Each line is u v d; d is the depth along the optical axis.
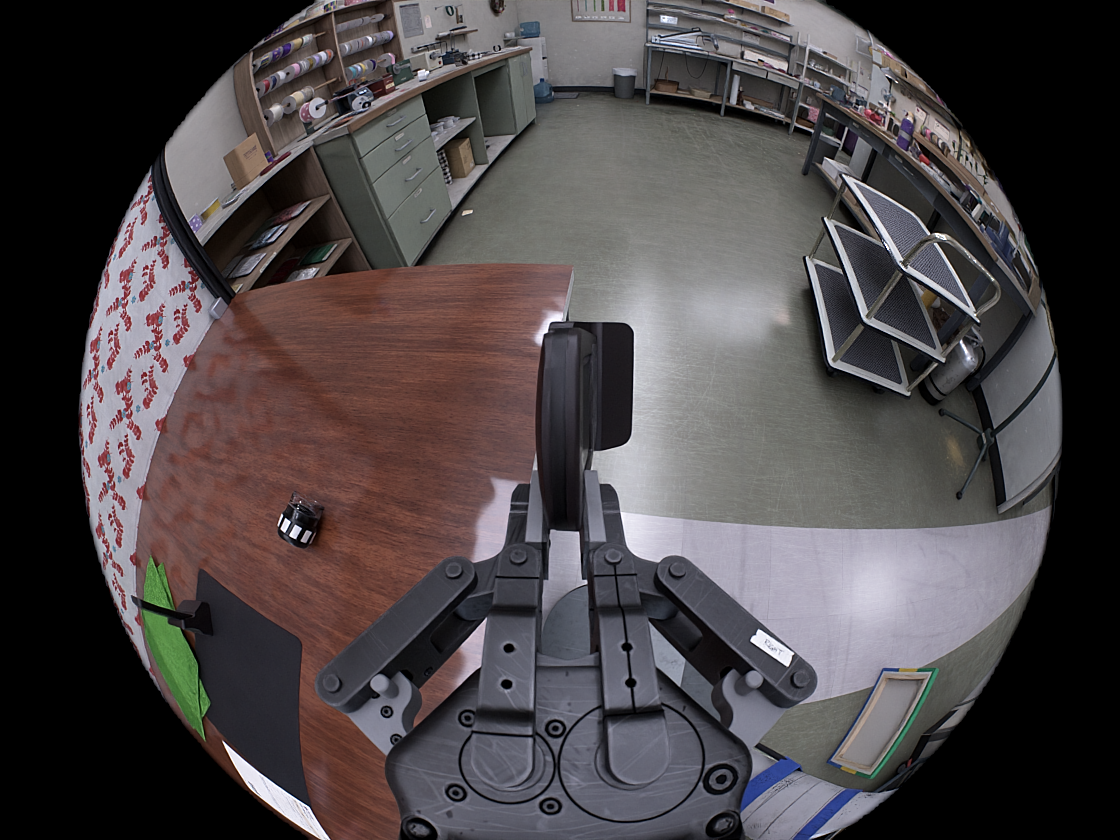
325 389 0.423
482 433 0.382
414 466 0.367
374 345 0.453
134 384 0.319
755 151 2.489
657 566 0.096
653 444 1.174
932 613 0.757
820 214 1.936
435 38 1.520
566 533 1.053
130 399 0.309
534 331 0.445
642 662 0.067
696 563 0.988
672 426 1.202
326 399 0.415
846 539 0.968
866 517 0.993
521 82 2.147
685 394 1.258
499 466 0.364
